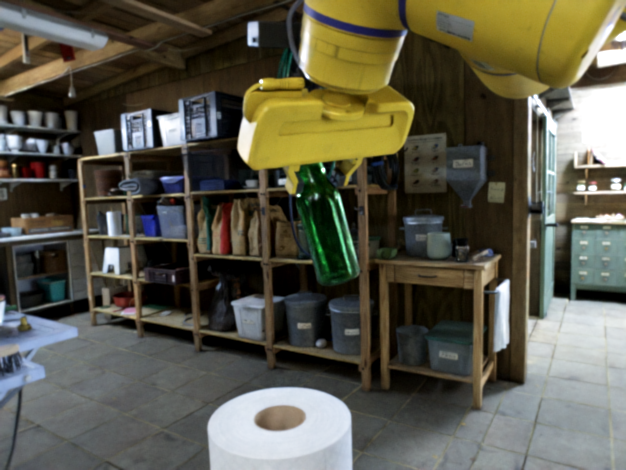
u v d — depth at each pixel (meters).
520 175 2.778
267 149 0.445
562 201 5.287
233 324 3.636
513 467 2.029
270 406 0.409
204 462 2.146
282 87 0.422
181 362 3.481
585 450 2.137
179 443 2.320
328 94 0.472
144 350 3.776
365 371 2.867
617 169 4.957
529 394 2.751
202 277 3.937
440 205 3.071
